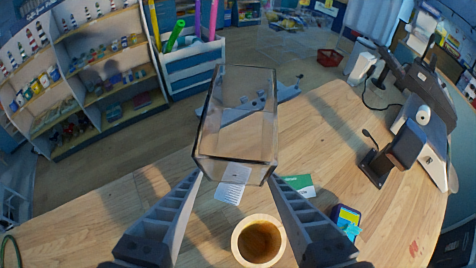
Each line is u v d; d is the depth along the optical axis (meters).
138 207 0.282
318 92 0.537
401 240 0.217
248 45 2.876
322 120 0.452
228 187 0.324
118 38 1.186
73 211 0.244
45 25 0.619
